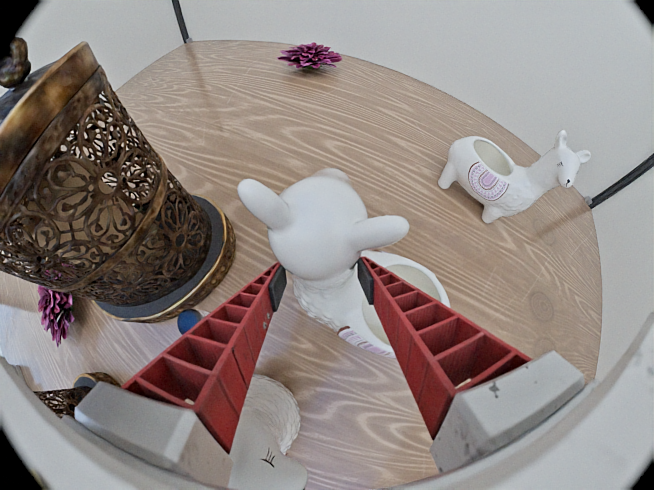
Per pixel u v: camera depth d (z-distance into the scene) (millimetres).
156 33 358
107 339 165
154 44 384
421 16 274
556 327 225
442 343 52
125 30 252
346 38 389
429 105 373
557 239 288
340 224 75
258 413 80
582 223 322
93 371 142
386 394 188
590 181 319
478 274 245
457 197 286
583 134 258
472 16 223
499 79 307
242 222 242
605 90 146
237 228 238
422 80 412
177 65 402
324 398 182
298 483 50
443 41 303
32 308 133
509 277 248
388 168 291
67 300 143
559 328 224
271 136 296
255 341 62
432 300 63
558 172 150
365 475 149
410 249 249
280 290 99
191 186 254
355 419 176
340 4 308
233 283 215
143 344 175
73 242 62
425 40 320
